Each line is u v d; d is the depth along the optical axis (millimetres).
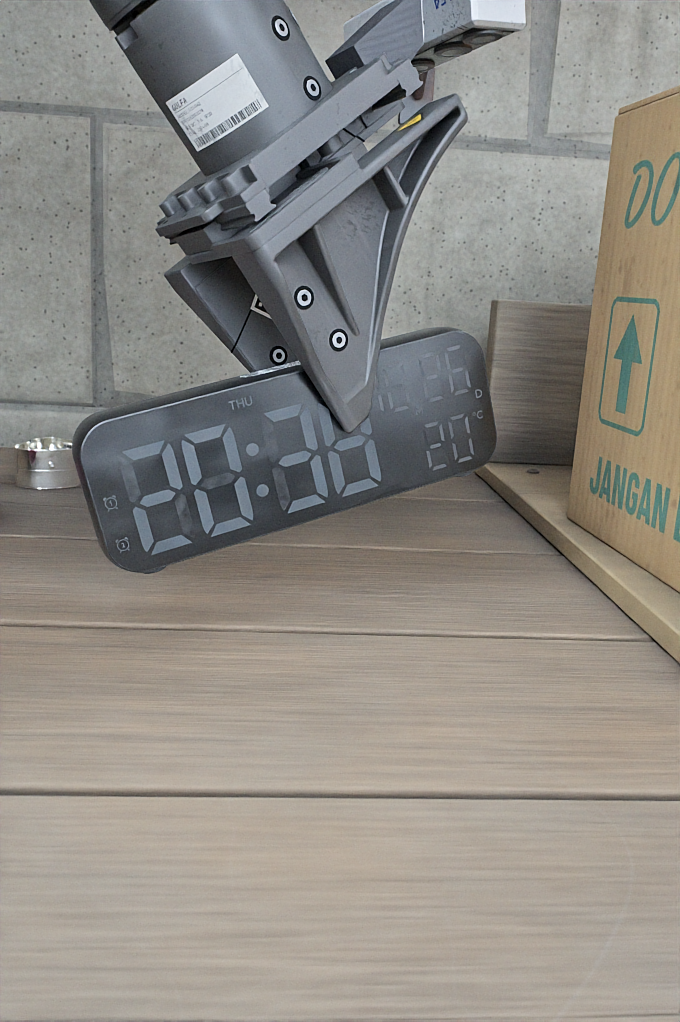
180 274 364
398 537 522
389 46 351
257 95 313
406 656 356
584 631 393
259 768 269
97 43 656
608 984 192
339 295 332
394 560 477
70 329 702
